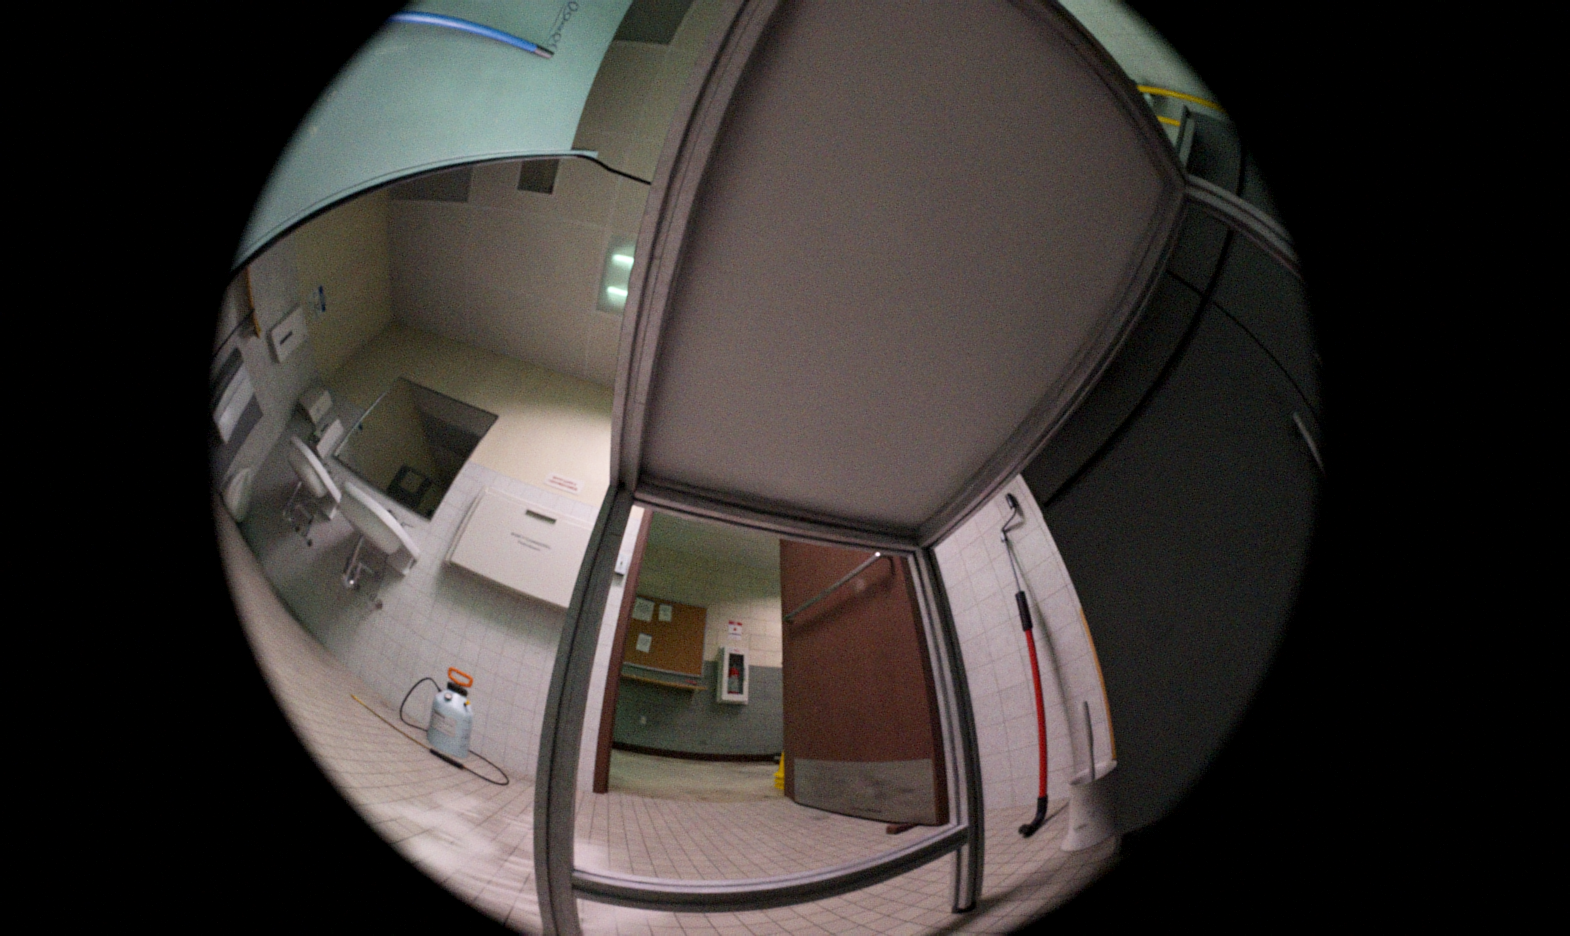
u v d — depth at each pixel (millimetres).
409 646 750
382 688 496
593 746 918
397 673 613
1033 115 164
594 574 363
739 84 167
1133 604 242
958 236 270
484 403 1910
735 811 831
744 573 4355
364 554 841
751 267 303
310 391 870
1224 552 119
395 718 385
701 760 2402
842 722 1036
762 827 644
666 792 1023
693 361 372
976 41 123
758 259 298
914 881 181
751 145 226
